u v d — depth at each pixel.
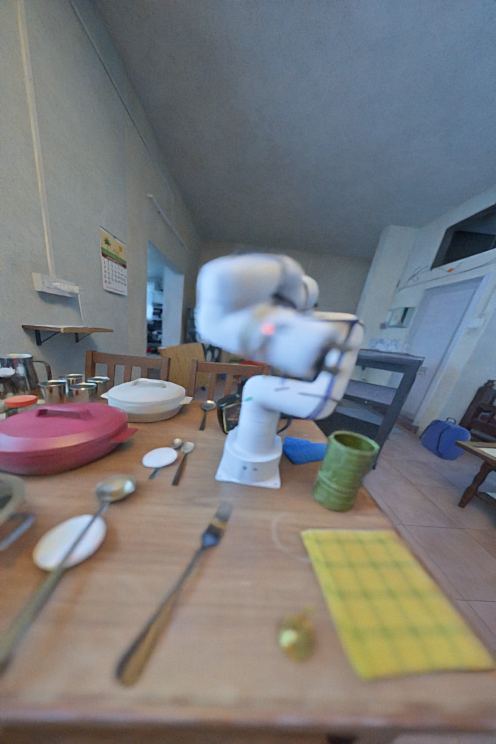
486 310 1.725
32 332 0.938
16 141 0.769
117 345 1.599
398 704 0.183
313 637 0.215
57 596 0.230
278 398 0.370
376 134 1.478
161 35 1.077
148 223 1.765
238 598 0.244
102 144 1.159
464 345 1.852
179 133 1.619
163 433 0.592
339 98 1.280
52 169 0.912
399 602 0.251
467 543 0.998
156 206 1.825
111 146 1.226
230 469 0.435
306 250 3.573
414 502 1.229
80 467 0.429
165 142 1.712
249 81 1.238
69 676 0.180
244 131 1.551
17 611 0.216
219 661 0.196
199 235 3.347
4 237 0.778
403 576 0.280
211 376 1.119
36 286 0.913
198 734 0.283
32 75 0.785
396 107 1.299
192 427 0.644
